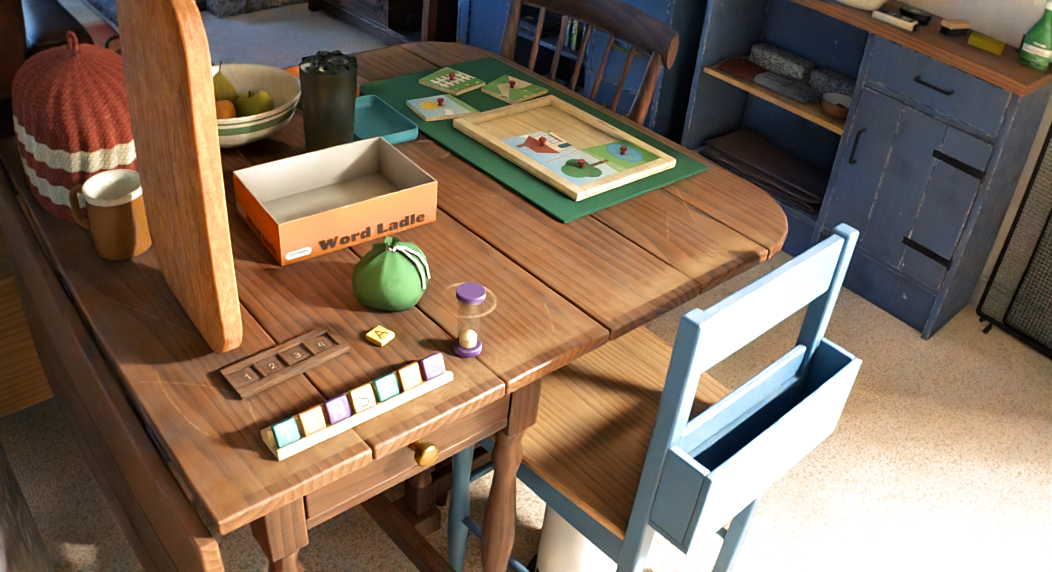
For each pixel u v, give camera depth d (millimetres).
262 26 3987
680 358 936
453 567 1550
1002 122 1959
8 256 1499
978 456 1943
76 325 958
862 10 2208
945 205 2148
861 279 2466
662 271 1132
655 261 1151
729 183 1369
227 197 1187
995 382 2194
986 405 2108
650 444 1022
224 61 3577
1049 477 1892
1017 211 2243
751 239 1229
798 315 2377
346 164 1234
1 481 874
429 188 1145
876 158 2268
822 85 2560
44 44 2020
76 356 974
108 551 1503
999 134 1973
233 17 4082
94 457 1217
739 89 2855
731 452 1169
